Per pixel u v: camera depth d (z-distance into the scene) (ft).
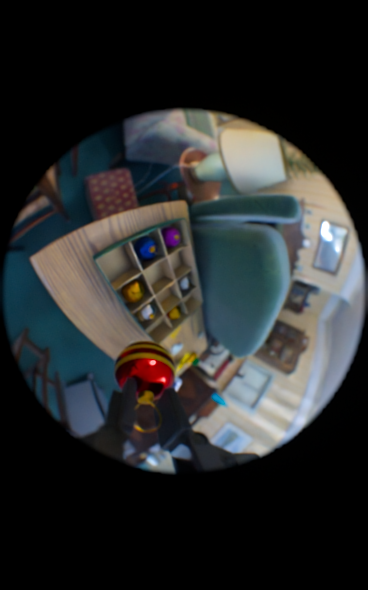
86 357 2.892
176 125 0.864
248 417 3.634
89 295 0.777
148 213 0.880
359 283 2.511
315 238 4.149
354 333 2.248
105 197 1.461
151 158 1.708
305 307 7.238
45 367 1.426
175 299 1.270
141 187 2.501
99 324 0.895
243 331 1.488
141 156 1.540
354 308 2.774
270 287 0.917
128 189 1.654
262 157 0.638
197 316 1.944
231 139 0.631
